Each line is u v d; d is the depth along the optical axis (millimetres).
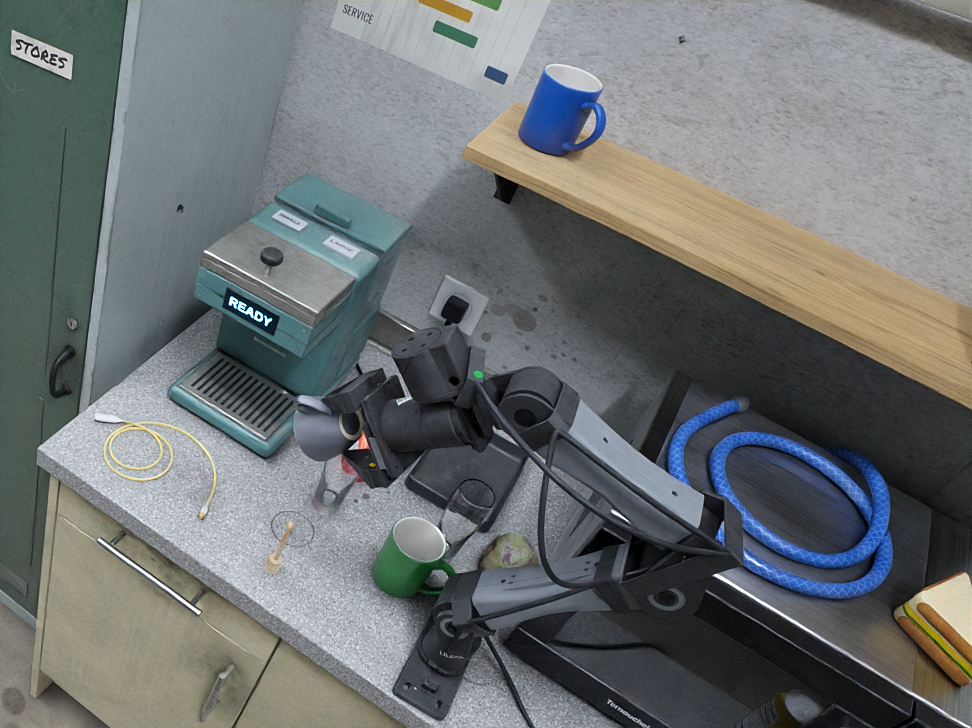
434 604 1238
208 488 1358
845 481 1037
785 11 948
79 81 1149
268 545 1293
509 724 1119
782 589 933
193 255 1532
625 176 1099
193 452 1405
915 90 902
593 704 1126
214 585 1273
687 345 1240
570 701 1146
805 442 1103
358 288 1269
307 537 1307
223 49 1225
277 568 1250
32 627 2210
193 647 1482
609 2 1072
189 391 1439
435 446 954
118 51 1080
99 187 1233
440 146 1342
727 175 1086
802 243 1030
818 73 958
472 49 1225
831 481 1056
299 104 1468
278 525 1319
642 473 844
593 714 1134
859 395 1108
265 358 1454
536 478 1419
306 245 1288
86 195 1259
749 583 936
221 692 1501
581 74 1090
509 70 1206
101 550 1508
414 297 1525
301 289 1215
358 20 1316
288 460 1407
